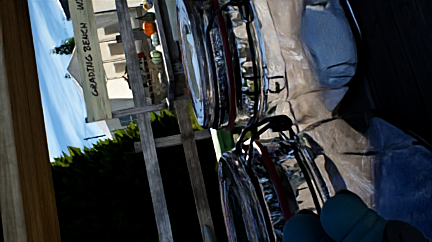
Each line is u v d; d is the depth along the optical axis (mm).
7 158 413
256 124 252
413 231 140
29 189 435
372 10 286
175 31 3264
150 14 3369
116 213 6068
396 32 265
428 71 243
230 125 319
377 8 280
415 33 248
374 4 282
